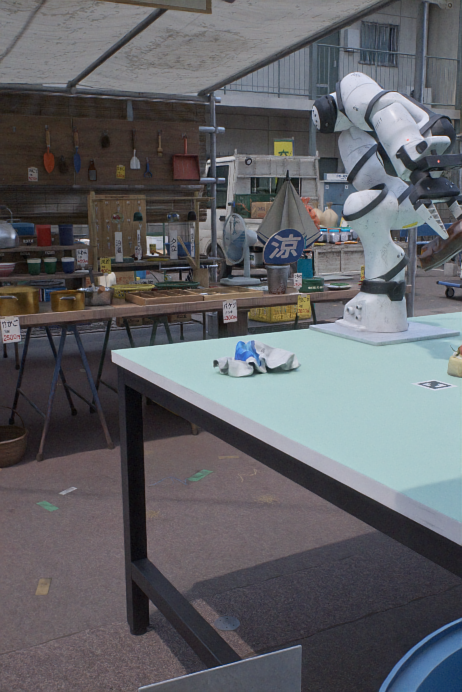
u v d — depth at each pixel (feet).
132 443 6.129
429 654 1.409
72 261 11.960
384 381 4.974
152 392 5.480
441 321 7.416
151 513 9.036
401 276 6.595
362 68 50.617
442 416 4.158
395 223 6.510
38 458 10.874
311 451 3.634
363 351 5.971
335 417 4.156
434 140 5.161
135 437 6.133
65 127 18.245
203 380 5.045
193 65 16.972
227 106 46.770
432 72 53.472
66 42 14.606
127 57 16.288
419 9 12.770
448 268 36.863
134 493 6.218
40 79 17.908
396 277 6.561
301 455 3.718
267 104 47.536
